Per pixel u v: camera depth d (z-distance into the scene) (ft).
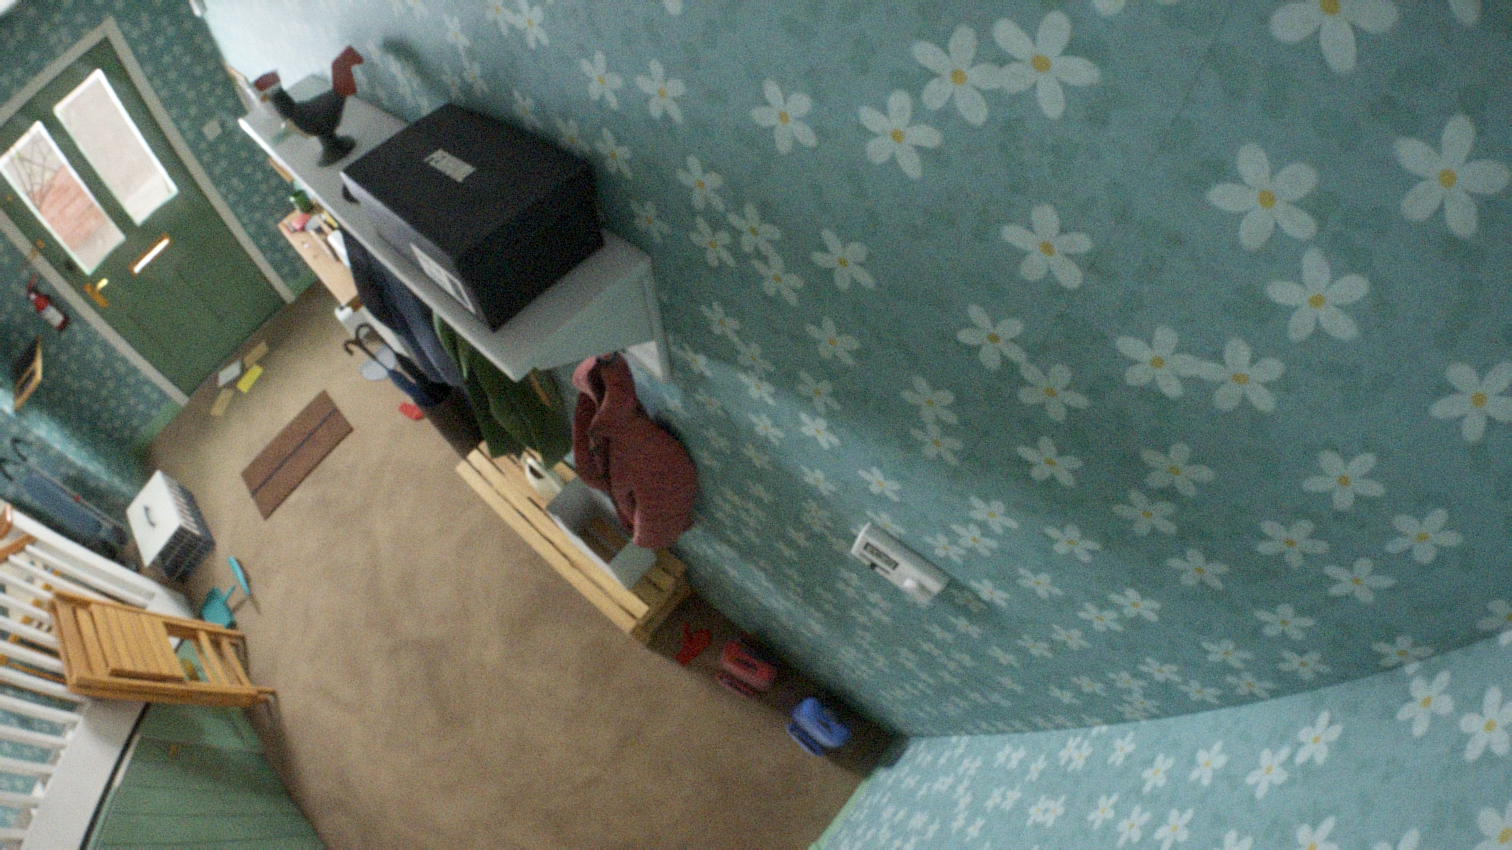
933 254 1.233
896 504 2.186
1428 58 0.346
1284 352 0.802
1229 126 0.636
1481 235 0.413
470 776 5.849
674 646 6.872
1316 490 0.907
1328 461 0.849
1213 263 0.806
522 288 1.802
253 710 5.806
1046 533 1.685
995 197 1.025
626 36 1.273
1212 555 1.248
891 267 1.345
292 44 2.922
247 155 7.175
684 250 1.855
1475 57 0.289
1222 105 0.622
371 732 5.954
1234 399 0.943
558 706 6.402
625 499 3.606
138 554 6.659
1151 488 1.261
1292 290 0.724
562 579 7.222
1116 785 1.964
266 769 5.269
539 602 7.047
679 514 3.774
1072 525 1.572
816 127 1.169
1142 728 2.091
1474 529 0.627
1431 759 0.669
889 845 3.852
